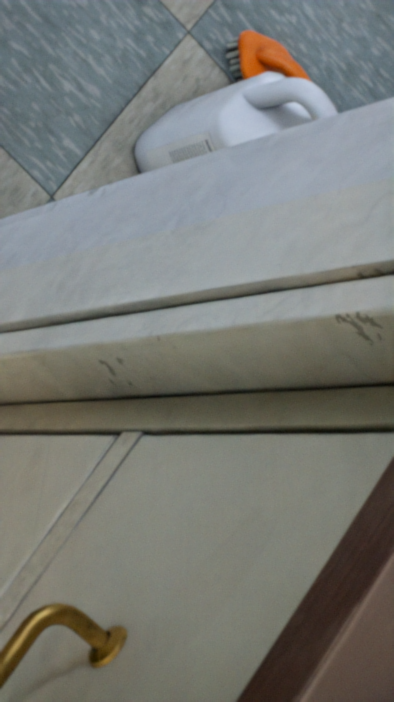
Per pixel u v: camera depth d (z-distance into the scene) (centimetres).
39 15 132.5
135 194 79.5
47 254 83.5
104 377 71.4
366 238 54.3
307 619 43.3
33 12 132.2
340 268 54.2
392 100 63.9
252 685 42.9
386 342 52.2
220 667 48.6
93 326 70.7
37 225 89.7
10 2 131.1
